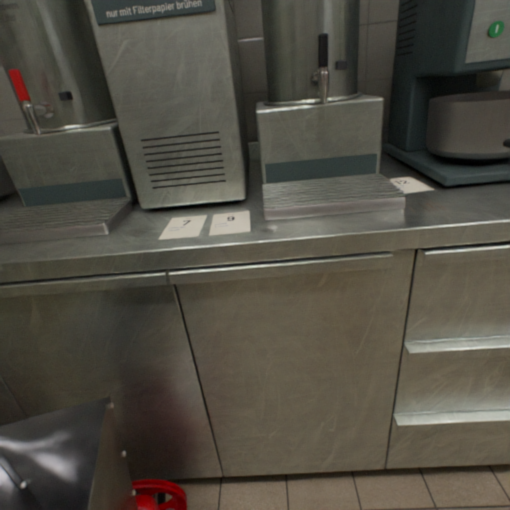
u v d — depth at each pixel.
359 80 1.027
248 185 0.870
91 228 0.652
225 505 0.952
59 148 0.733
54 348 0.709
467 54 0.627
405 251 0.591
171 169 0.697
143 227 0.677
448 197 0.656
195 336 0.688
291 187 0.720
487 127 0.663
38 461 0.657
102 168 0.753
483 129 0.667
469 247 0.566
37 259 0.589
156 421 0.817
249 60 1.006
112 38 0.590
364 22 0.958
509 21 0.603
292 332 0.680
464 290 0.628
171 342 0.696
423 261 0.574
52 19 0.653
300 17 0.632
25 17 0.636
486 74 0.691
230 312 0.658
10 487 0.626
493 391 0.755
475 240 0.558
